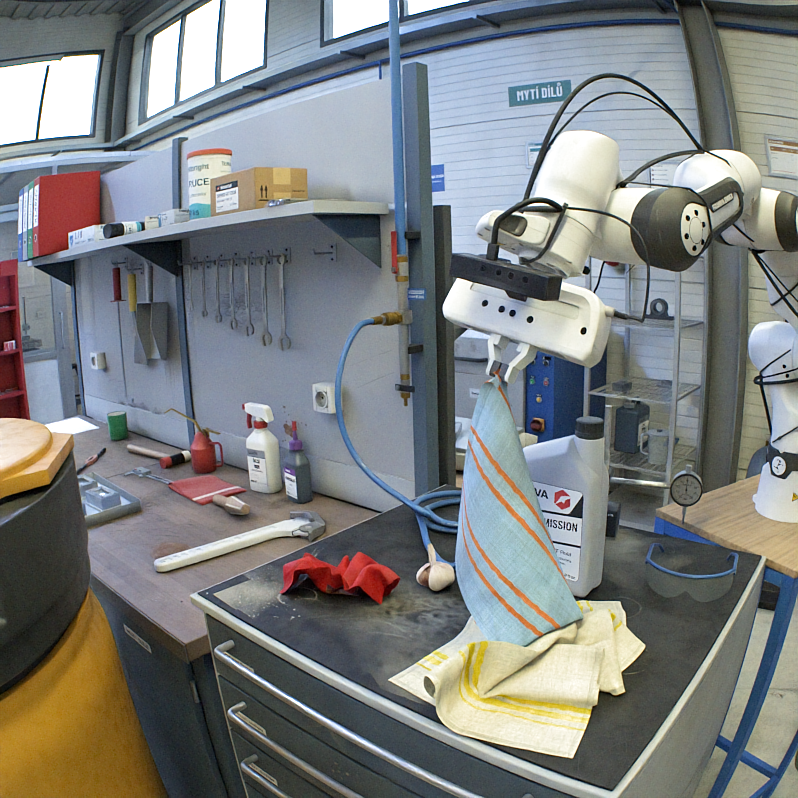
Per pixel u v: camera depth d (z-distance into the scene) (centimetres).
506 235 71.5
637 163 342.2
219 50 561.9
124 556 139.8
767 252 103.2
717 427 335.9
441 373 154.4
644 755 60.9
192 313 204.1
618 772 58.5
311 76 486.9
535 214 72.1
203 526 157.3
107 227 189.3
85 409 278.4
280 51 503.5
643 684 73.2
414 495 156.1
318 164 154.8
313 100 151.4
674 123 320.1
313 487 179.9
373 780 80.3
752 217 93.6
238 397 195.0
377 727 76.6
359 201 148.9
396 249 135.0
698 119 291.8
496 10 347.3
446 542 117.6
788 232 88.9
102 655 97.6
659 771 68.9
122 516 163.2
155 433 234.8
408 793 76.1
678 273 286.8
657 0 282.1
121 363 245.6
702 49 281.9
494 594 75.4
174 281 223.8
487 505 75.8
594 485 91.0
